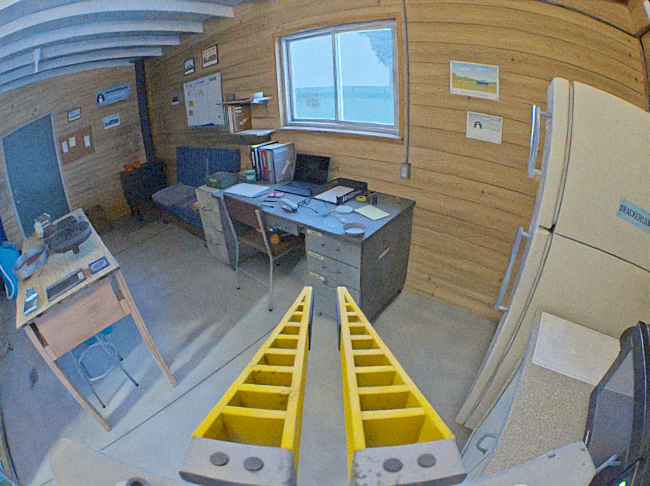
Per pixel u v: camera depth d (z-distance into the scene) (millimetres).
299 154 2379
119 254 3130
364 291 1796
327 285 1917
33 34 1072
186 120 3489
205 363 1809
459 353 1768
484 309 1984
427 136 1768
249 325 2127
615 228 556
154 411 1442
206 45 2664
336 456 1257
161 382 1643
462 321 2018
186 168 3608
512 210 1592
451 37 1349
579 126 540
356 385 86
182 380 1674
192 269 2795
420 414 71
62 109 2822
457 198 1816
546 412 487
